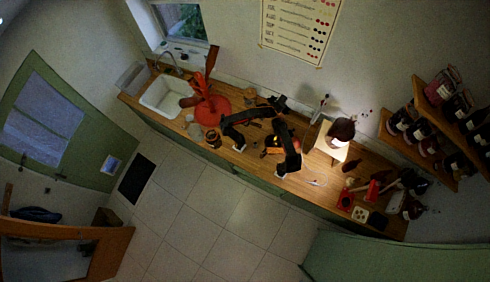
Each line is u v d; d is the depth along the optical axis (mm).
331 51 787
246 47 1087
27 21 387
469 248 158
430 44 380
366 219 1097
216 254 1887
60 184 1300
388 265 562
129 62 1694
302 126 1442
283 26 806
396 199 1046
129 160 2419
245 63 1240
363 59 706
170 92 2003
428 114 471
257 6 760
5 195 538
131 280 1722
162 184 2255
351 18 563
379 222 1038
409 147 750
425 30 354
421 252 401
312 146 1236
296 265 1767
